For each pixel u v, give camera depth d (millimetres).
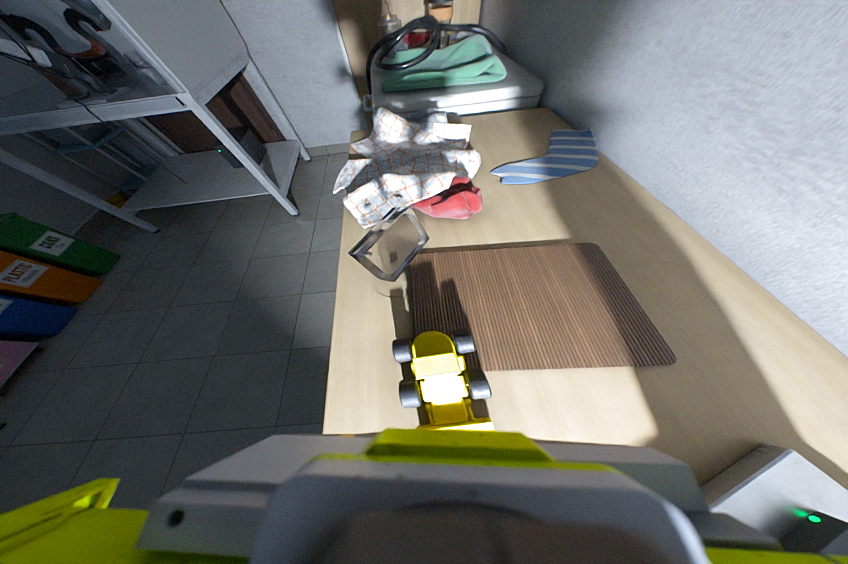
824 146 214
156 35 837
